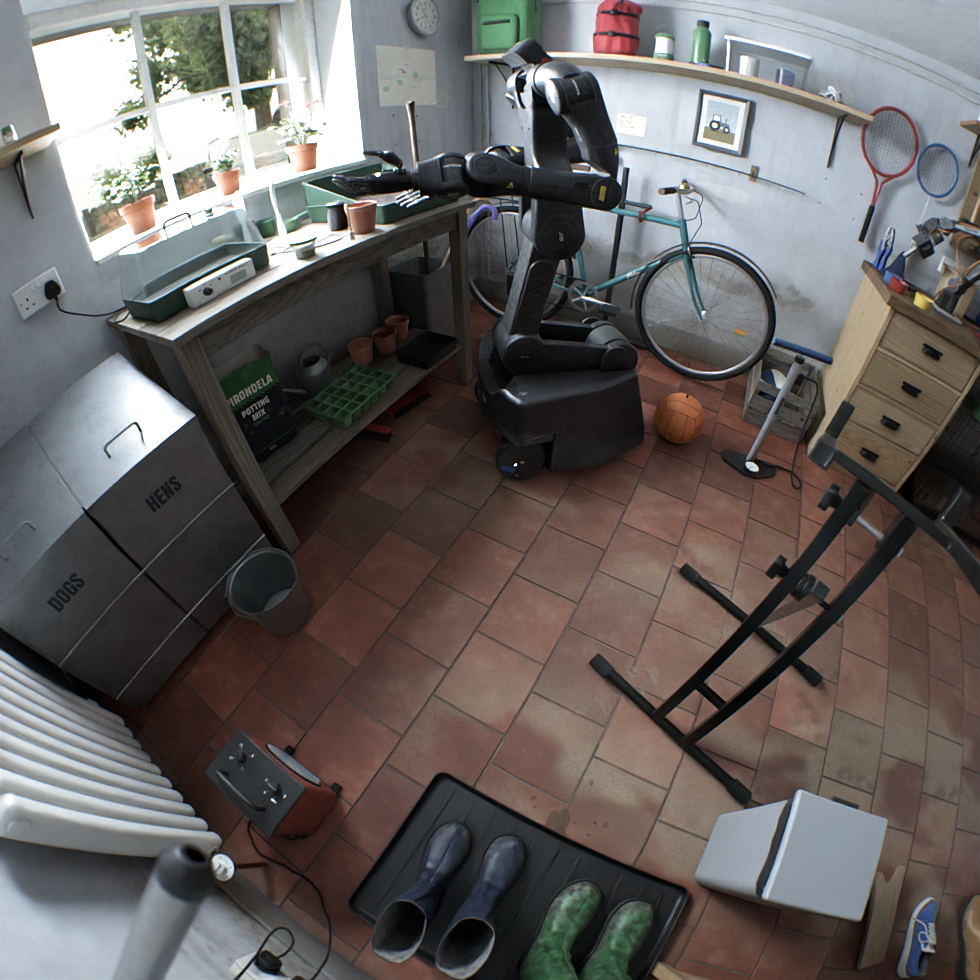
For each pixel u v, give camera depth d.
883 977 0.450
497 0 1.112
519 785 0.983
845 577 1.337
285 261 1.019
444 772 0.981
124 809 0.514
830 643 1.177
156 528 0.923
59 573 0.697
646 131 1.535
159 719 1.036
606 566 1.403
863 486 0.579
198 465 0.981
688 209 1.728
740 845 0.695
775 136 1.240
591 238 2.107
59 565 0.693
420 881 0.710
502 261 2.484
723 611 1.281
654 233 1.911
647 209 1.668
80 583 0.755
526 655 1.215
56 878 0.302
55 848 0.357
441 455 1.742
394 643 1.238
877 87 0.787
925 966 0.391
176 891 0.136
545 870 0.835
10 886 0.213
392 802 0.951
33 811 0.299
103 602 0.827
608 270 2.196
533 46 0.688
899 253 1.249
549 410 1.396
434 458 1.731
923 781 0.816
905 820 0.756
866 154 1.026
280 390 1.348
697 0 0.896
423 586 1.362
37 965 0.148
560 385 1.407
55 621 0.706
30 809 0.296
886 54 0.649
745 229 1.644
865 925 0.585
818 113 1.046
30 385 0.797
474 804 0.946
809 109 1.056
